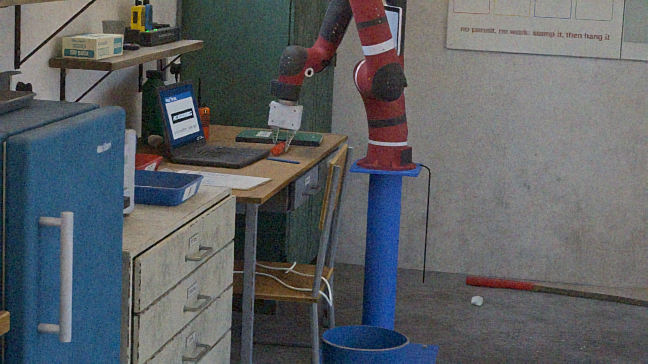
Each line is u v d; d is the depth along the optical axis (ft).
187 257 11.720
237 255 18.539
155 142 16.032
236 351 16.965
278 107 16.002
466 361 16.995
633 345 18.016
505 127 21.008
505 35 20.741
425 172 21.338
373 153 16.301
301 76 15.897
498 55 20.859
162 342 11.252
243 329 13.741
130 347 10.708
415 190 21.410
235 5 18.016
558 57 20.703
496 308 19.522
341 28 16.012
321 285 14.229
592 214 20.973
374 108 16.245
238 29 18.058
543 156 20.971
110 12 15.546
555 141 20.904
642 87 20.548
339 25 15.986
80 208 9.188
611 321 19.124
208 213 12.363
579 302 20.063
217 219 12.655
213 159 15.072
